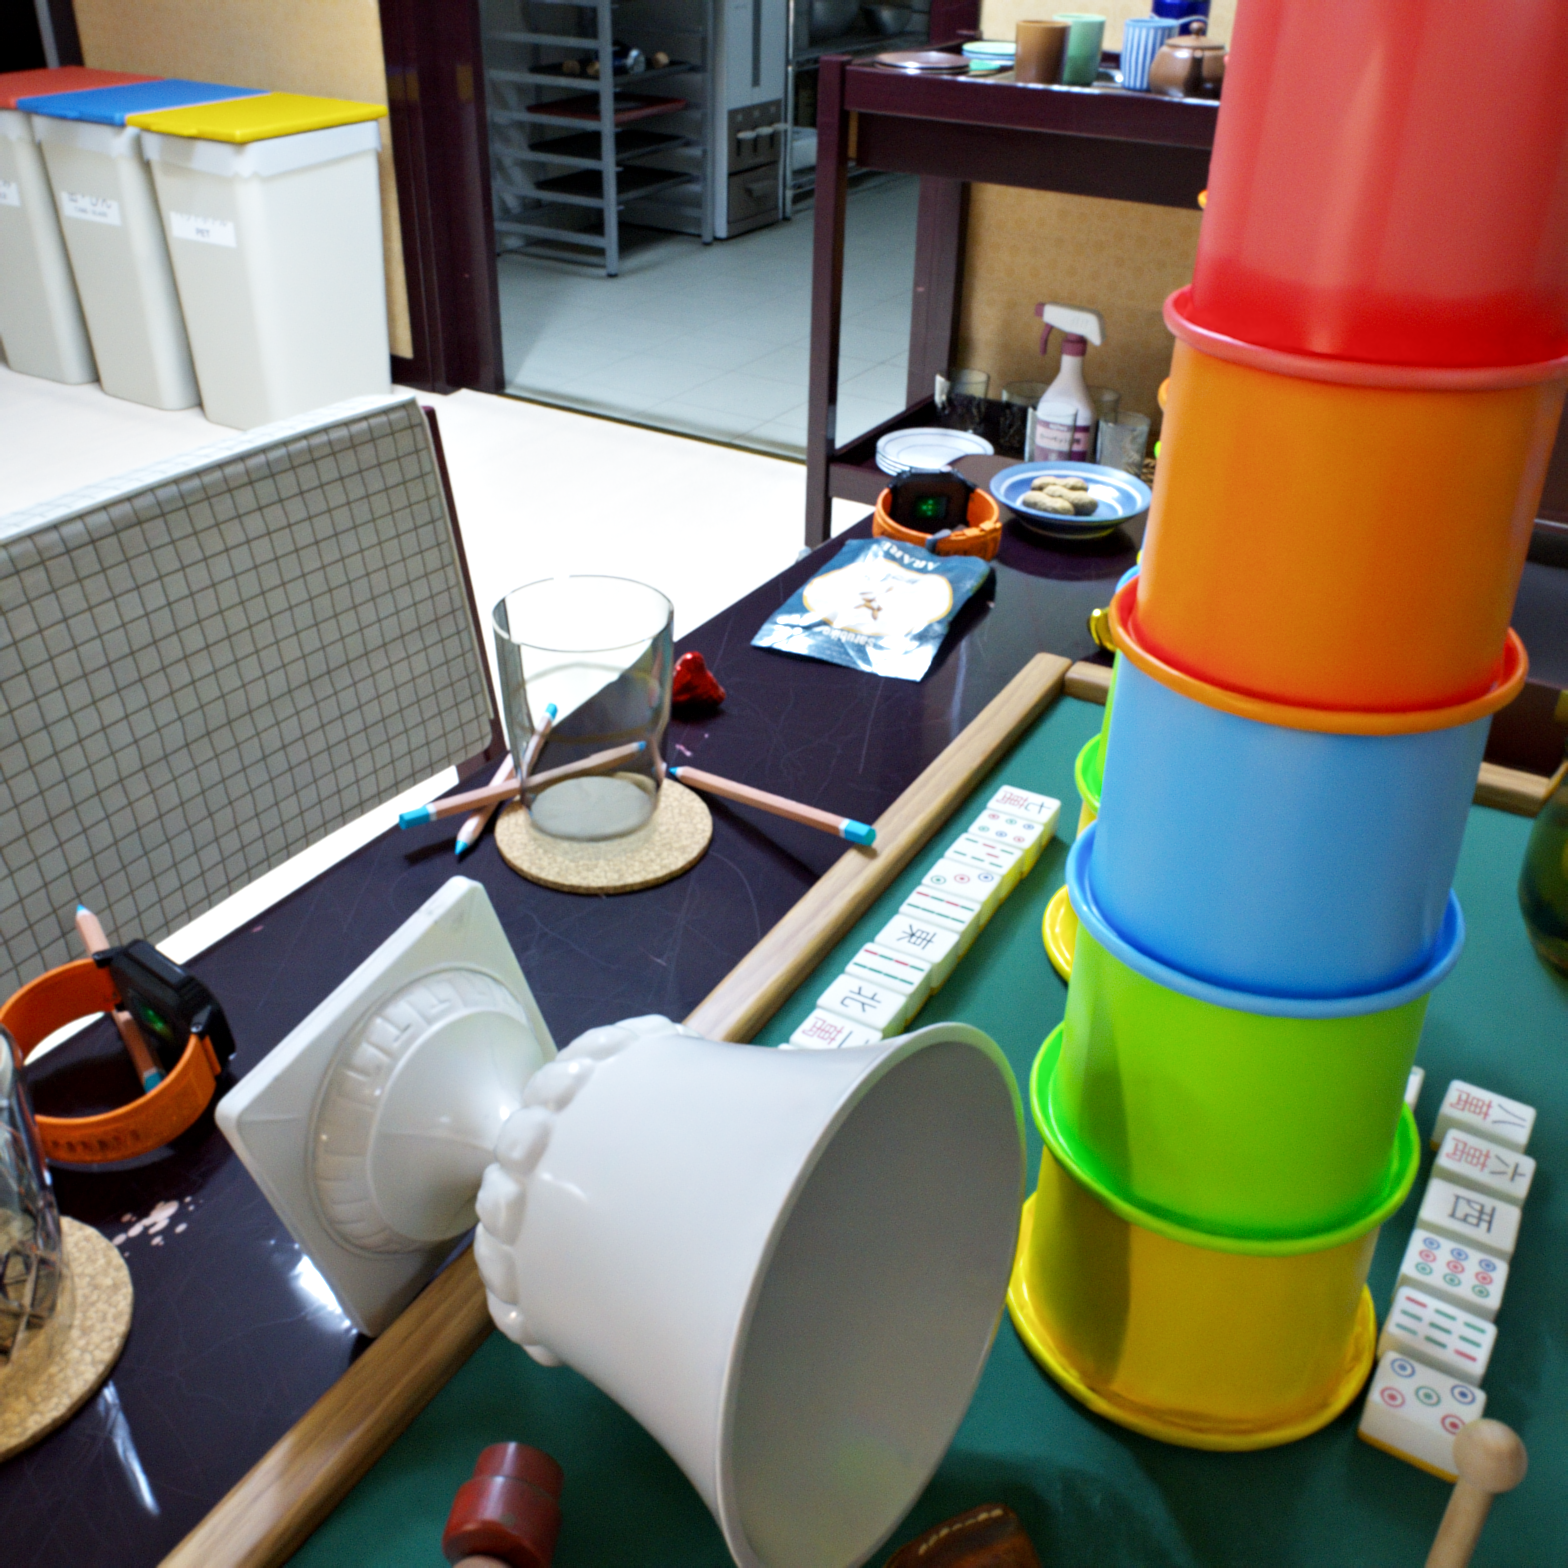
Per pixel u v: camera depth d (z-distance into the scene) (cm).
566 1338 35.8
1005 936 59.2
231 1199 48.5
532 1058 44.8
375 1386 40.3
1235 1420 40.4
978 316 239.0
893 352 334.1
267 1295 45.4
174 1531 39.1
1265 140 27.7
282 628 87.2
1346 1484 39.6
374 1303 43.6
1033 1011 55.4
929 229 236.1
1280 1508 39.0
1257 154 27.9
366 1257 42.8
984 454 109.0
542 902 62.3
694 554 239.0
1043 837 63.6
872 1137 40.6
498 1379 41.8
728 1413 30.2
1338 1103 35.5
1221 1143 36.2
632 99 404.4
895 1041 34.1
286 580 86.9
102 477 262.1
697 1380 31.2
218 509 82.8
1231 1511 38.9
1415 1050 36.8
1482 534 29.3
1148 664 32.5
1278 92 27.2
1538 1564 37.9
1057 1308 42.1
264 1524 37.0
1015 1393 41.7
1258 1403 40.2
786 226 438.6
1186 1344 39.3
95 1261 45.9
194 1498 39.9
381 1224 41.6
